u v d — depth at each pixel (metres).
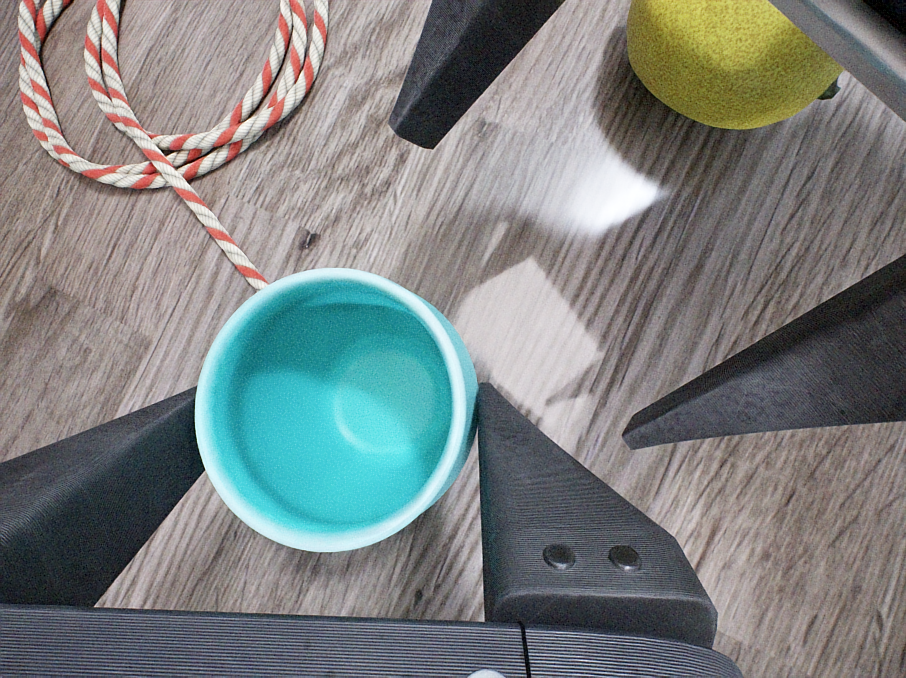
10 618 0.056
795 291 0.211
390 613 0.220
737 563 0.201
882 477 0.197
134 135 0.255
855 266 0.209
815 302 0.209
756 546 0.201
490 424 0.110
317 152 0.255
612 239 0.226
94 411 0.256
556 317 0.225
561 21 0.244
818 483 0.200
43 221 0.276
